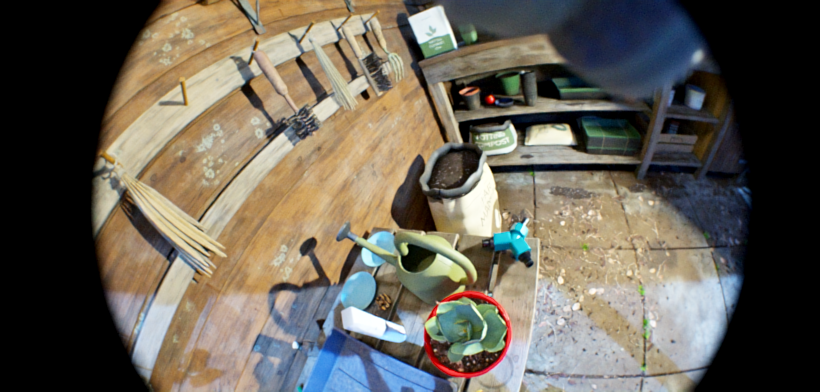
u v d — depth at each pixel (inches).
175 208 7.05
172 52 5.47
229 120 11.61
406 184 36.00
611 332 20.17
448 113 43.36
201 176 10.00
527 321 12.51
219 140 11.09
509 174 53.57
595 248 30.61
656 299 18.40
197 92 8.13
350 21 20.52
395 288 19.09
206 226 9.47
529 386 21.02
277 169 16.26
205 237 8.77
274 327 14.79
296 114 13.96
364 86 23.42
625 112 40.01
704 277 13.37
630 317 19.69
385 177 30.83
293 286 17.44
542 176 48.14
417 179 39.65
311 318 18.69
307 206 19.38
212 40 8.11
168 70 5.75
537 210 42.41
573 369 19.71
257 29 11.24
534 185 47.37
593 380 16.87
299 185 18.56
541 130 46.97
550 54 25.14
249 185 12.57
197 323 8.38
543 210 41.71
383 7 27.36
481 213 31.30
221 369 8.86
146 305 4.98
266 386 12.05
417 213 39.45
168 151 7.39
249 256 13.72
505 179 52.81
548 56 25.57
